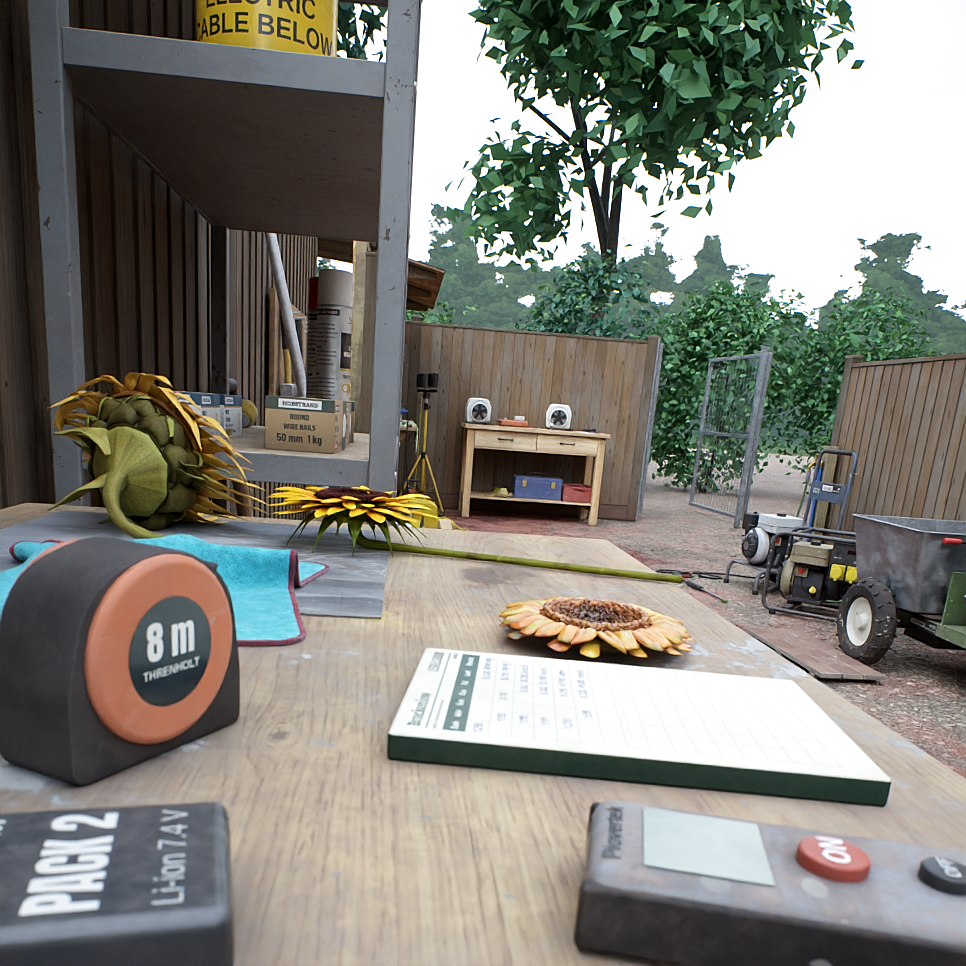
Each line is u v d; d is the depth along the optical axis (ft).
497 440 26.936
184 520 2.831
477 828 0.928
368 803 0.967
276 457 3.361
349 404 4.289
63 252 3.092
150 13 4.479
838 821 1.013
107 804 0.918
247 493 6.740
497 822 0.945
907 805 1.072
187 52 2.966
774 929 0.678
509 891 0.811
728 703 1.288
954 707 11.408
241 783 0.992
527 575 2.405
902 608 12.552
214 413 3.823
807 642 13.731
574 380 28.590
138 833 0.668
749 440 29.563
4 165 2.993
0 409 3.046
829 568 15.753
